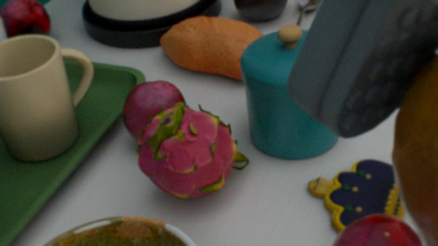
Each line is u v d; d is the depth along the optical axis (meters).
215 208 0.546
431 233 0.077
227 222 0.531
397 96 0.097
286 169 0.576
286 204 0.540
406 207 0.082
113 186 0.584
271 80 0.539
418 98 0.083
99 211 0.560
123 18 0.776
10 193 0.588
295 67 0.092
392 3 0.078
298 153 0.578
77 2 0.913
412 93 0.086
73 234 0.438
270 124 0.568
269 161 0.587
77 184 0.592
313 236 0.508
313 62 0.088
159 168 0.495
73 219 0.555
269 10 0.776
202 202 0.554
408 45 0.088
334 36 0.085
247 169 0.582
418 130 0.080
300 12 0.812
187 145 0.487
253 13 0.781
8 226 0.553
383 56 0.086
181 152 0.486
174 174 0.496
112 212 0.557
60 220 0.556
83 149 0.597
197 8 0.797
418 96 0.083
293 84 0.093
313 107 0.091
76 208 0.566
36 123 0.593
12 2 0.784
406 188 0.081
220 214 0.540
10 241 0.515
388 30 0.082
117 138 0.642
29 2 0.791
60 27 0.856
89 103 0.694
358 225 0.433
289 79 0.093
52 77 0.583
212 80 0.708
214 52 0.686
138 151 0.539
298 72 0.091
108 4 0.775
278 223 0.524
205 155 0.499
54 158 0.623
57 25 0.861
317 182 0.548
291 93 0.094
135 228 0.444
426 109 0.079
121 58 0.770
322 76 0.087
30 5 0.783
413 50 0.091
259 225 0.524
